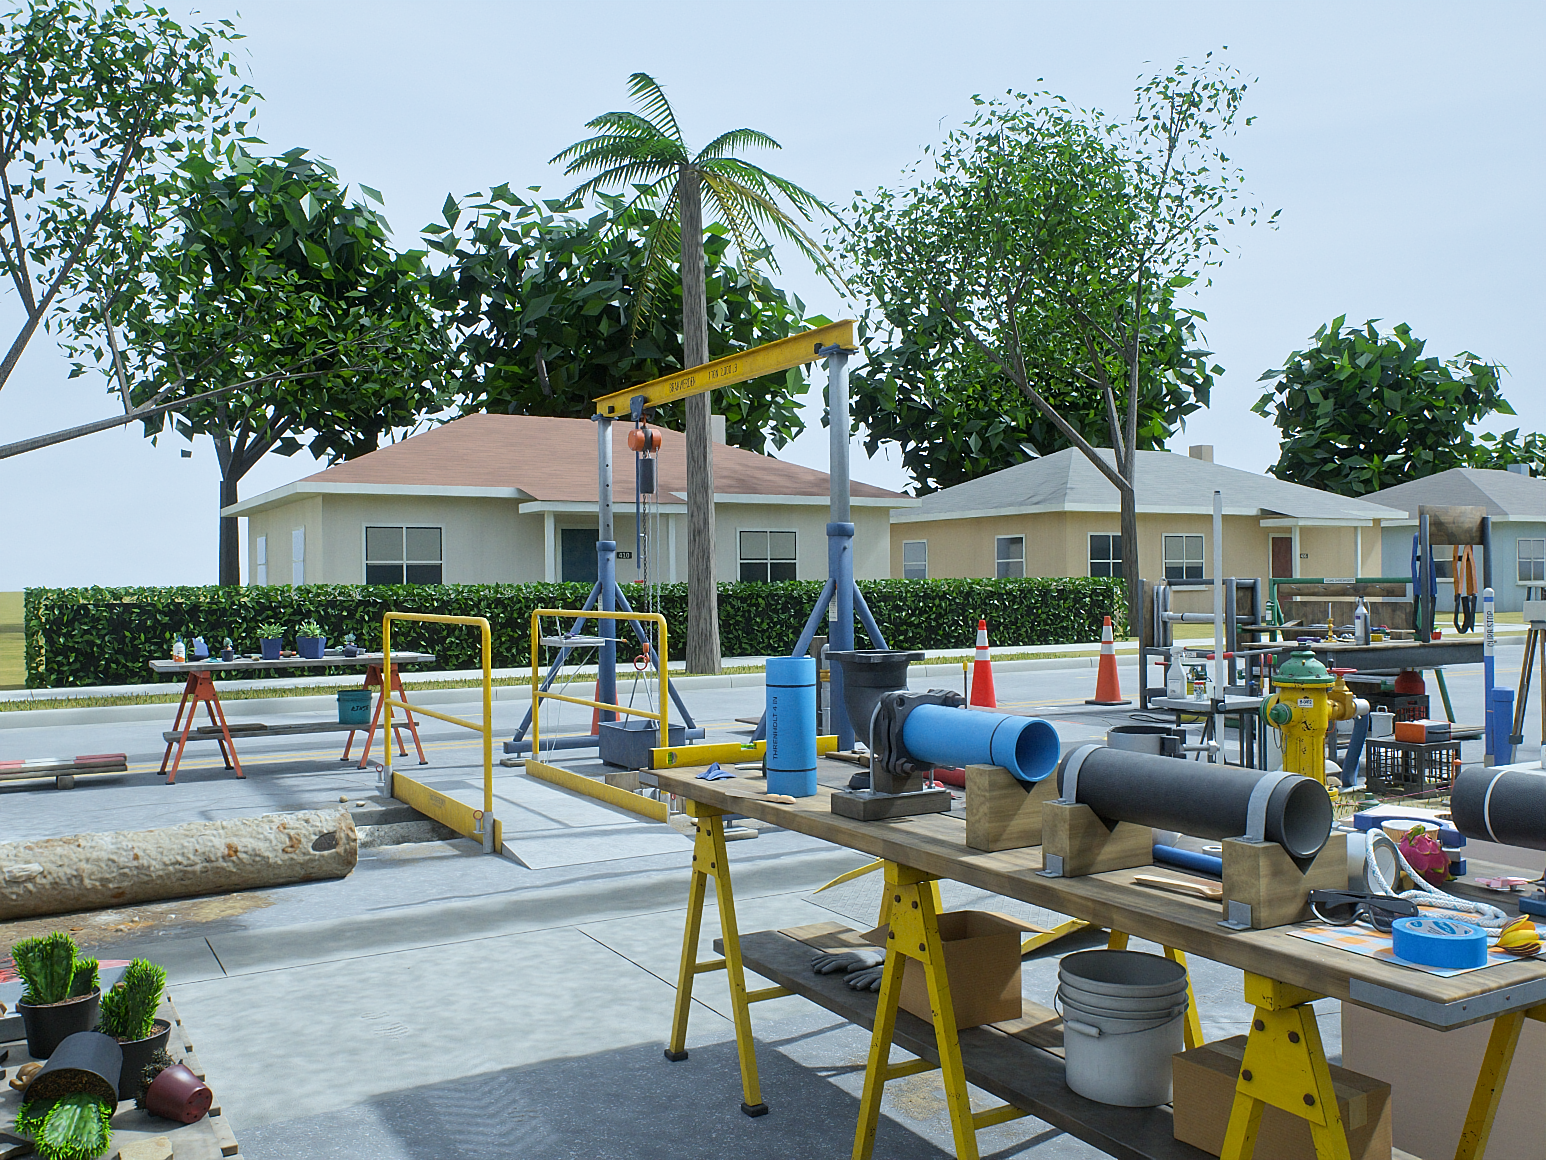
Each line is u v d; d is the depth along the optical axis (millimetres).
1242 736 7114
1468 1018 1654
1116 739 2797
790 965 3478
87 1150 2041
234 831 5709
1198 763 2155
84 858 5366
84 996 2575
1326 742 8540
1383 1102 2238
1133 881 2262
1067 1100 2566
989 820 2508
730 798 3228
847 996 3215
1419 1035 2710
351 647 9506
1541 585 6432
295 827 5822
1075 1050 2597
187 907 5445
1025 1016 3058
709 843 3440
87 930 5085
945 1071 2589
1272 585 11713
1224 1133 2298
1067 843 2292
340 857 5886
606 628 9909
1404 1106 2731
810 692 3183
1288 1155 2193
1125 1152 2366
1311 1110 1859
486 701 6476
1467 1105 2651
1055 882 2259
